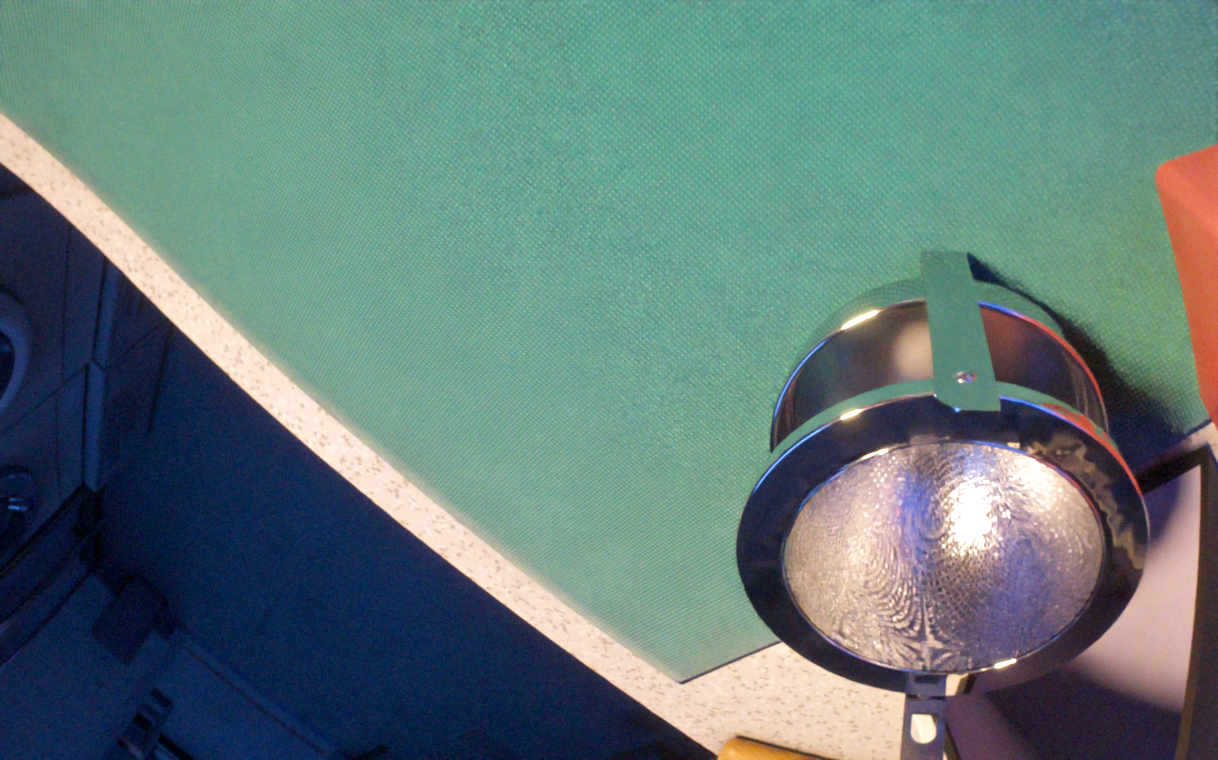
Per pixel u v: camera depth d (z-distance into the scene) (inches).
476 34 6.68
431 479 11.38
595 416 9.72
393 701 101.90
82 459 63.99
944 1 5.37
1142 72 5.15
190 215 9.11
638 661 13.34
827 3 5.71
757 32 6.09
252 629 102.62
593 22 6.37
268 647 104.98
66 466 59.60
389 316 9.49
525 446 10.39
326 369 10.43
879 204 6.92
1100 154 5.81
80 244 37.98
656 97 6.78
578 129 7.21
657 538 10.90
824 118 6.50
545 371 9.45
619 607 12.21
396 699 101.05
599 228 7.93
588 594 12.19
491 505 11.38
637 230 7.84
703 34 6.23
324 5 6.67
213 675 126.06
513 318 9.03
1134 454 7.83
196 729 164.87
